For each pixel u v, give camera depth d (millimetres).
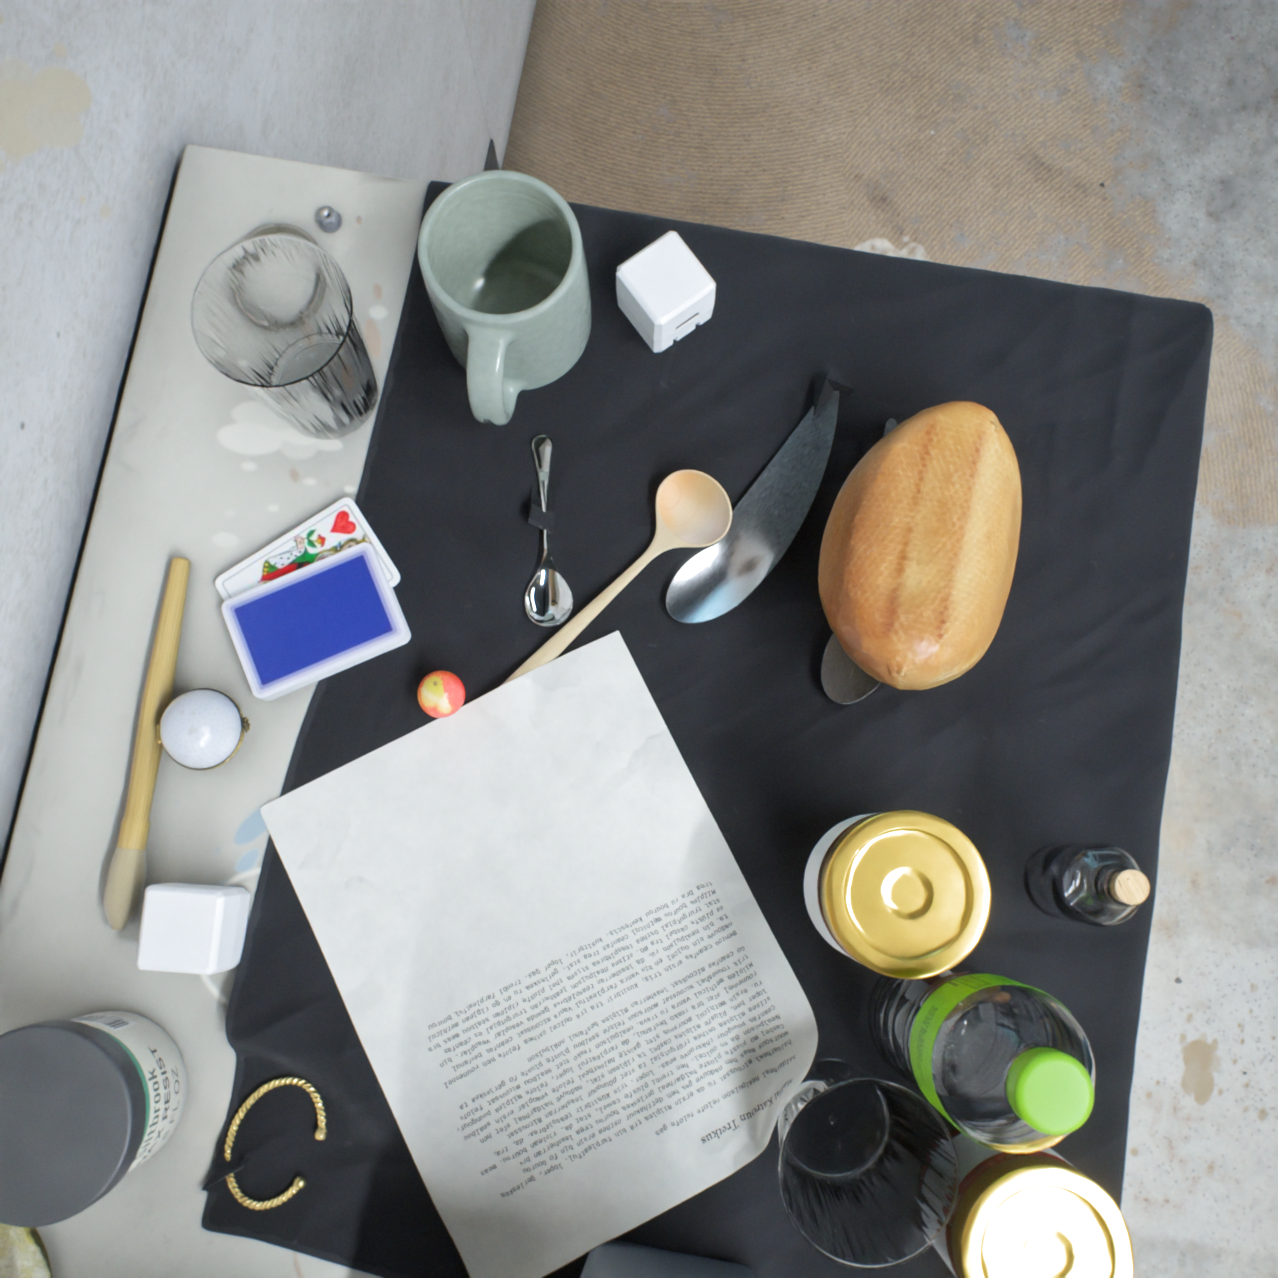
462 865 644
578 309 624
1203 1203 1434
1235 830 1500
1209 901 1487
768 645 662
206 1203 619
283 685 646
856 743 651
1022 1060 437
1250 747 1515
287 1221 618
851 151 1636
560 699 646
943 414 604
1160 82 1652
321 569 656
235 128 794
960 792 650
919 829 543
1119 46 1660
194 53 721
